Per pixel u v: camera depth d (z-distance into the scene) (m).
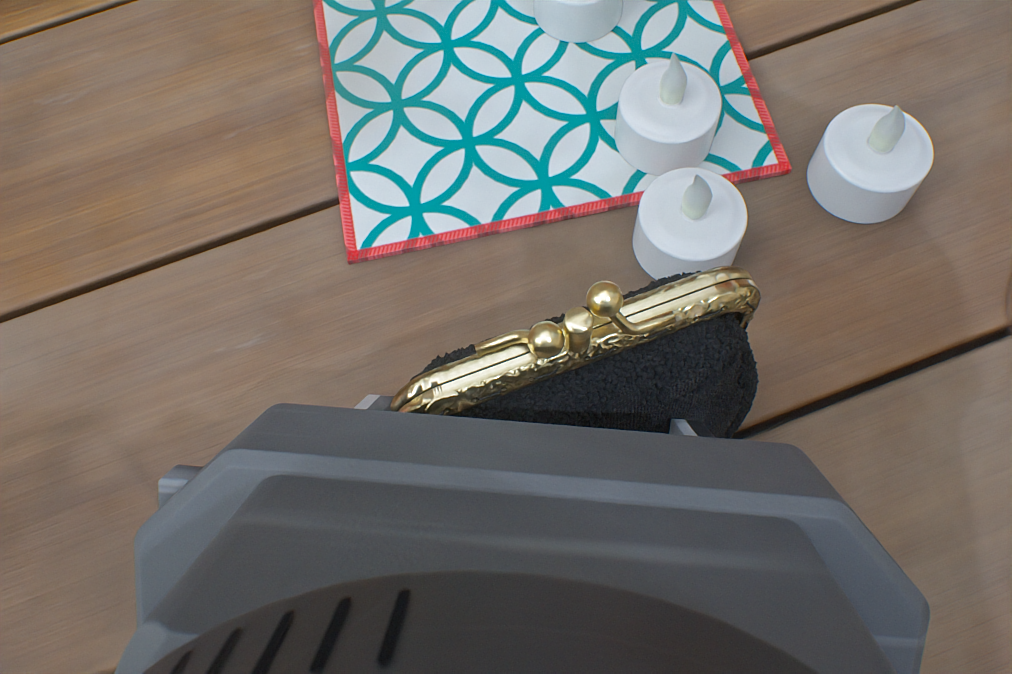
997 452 0.262
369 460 0.120
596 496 0.117
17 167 0.337
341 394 0.286
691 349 0.177
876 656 0.085
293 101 0.341
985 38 0.328
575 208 0.307
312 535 0.102
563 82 0.331
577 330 0.158
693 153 0.299
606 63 0.333
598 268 0.299
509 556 0.100
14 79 0.357
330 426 0.132
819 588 0.097
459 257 0.305
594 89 0.328
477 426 0.137
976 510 0.255
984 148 0.308
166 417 0.288
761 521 0.114
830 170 0.288
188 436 0.284
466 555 0.100
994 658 0.238
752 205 0.305
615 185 0.309
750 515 0.115
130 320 0.304
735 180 0.307
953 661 0.239
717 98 0.296
